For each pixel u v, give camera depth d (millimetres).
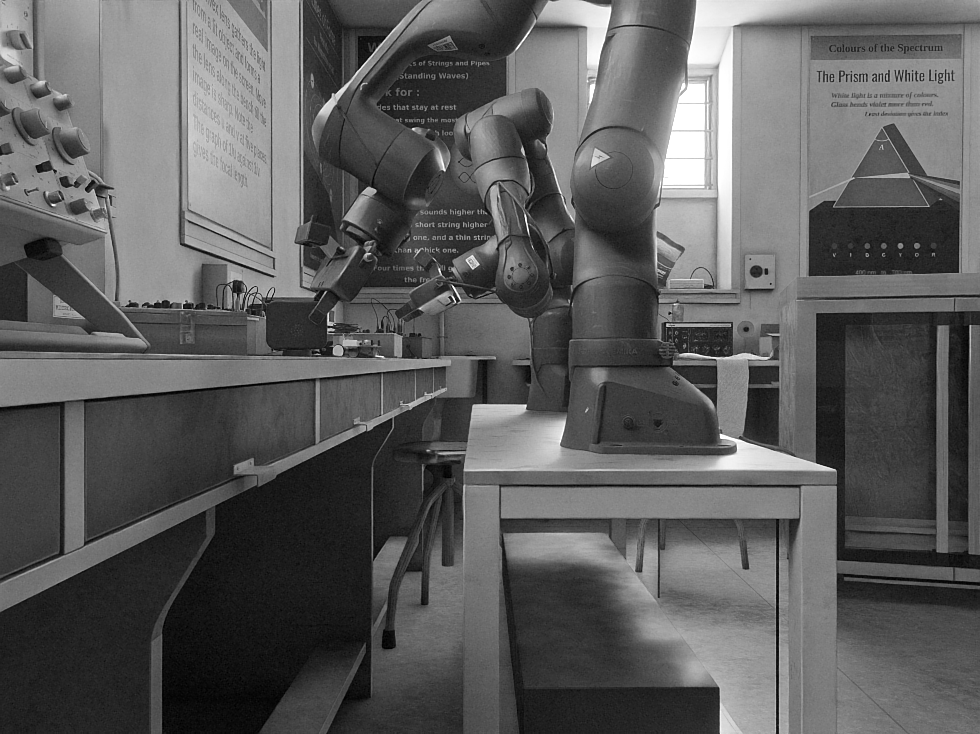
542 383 1888
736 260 4313
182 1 2183
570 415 1095
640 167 987
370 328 4355
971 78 4294
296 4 3383
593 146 1001
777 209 4315
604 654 1173
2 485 413
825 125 4303
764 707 1790
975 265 4300
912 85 4294
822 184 4306
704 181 4686
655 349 1067
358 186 4347
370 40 4340
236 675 1839
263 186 2908
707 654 2110
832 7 4090
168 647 1841
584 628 1287
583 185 1003
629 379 1049
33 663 702
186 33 2223
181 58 2179
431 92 4337
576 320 1094
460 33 1113
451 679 1940
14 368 390
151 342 989
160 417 599
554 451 1051
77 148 774
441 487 2297
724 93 4460
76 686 702
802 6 4077
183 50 2188
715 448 1014
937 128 4294
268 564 1836
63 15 1756
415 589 2699
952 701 1830
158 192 2048
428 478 4356
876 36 4296
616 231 1099
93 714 702
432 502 2266
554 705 1055
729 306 4323
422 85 4337
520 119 1750
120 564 701
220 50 2476
